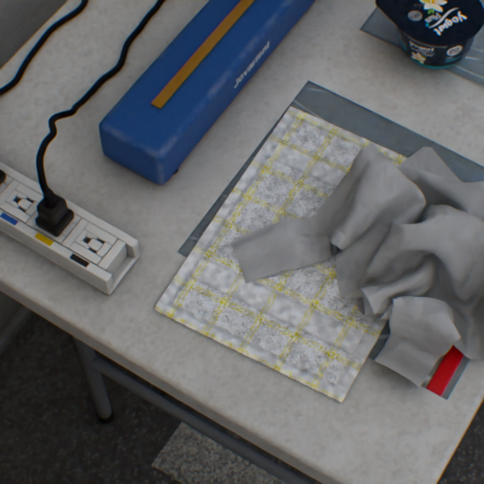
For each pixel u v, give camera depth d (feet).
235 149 3.538
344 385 3.079
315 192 3.434
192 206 3.417
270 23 3.581
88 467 5.438
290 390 3.083
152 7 3.884
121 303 3.229
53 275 3.277
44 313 3.275
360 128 3.592
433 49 3.574
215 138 3.562
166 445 5.510
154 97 3.395
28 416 5.584
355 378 3.105
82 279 3.257
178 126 3.335
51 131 3.138
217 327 3.176
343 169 3.483
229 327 3.176
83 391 5.669
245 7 3.601
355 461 2.967
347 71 3.726
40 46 3.762
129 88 3.675
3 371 5.721
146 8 3.882
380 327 3.179
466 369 3.121
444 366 3.123
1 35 4.337
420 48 3.598
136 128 3.328
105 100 3.646
